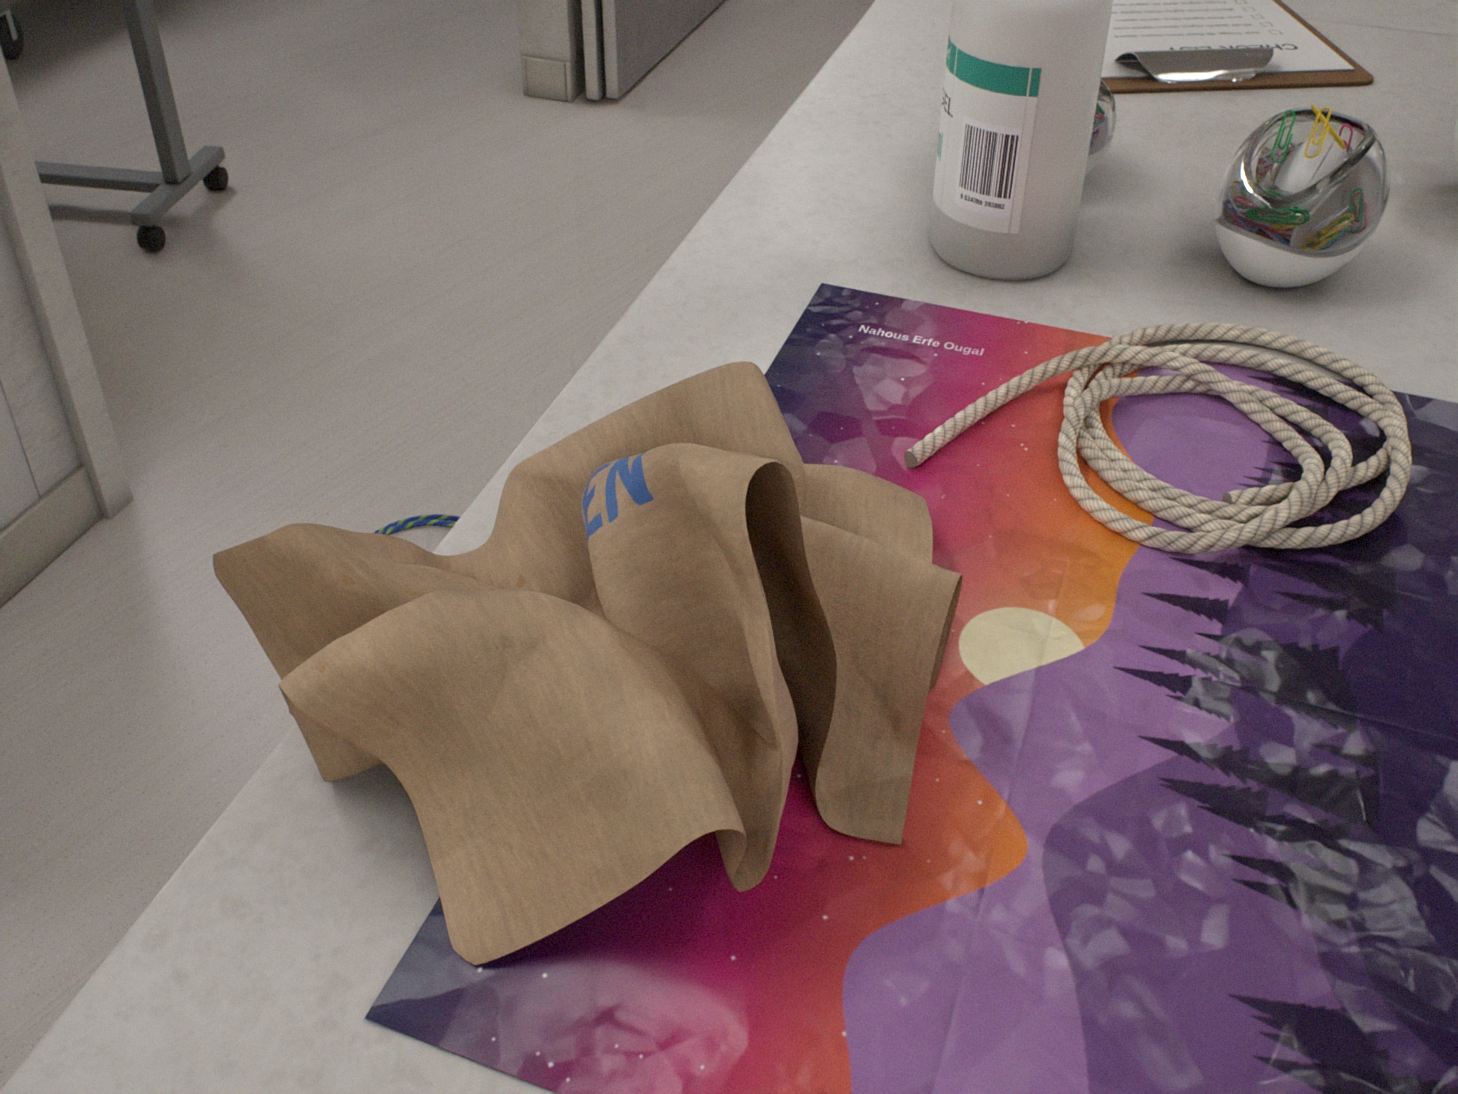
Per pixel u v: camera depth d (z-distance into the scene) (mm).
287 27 4165
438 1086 351
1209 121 835
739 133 3551
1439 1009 367
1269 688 460
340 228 3130
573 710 368
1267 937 384
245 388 2613
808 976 374
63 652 2053
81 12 4268
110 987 373
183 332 2773
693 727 365
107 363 2681
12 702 1972
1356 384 605
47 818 1809
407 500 2343
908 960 378
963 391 600
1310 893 396
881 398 596
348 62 3939
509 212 3195
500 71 3886
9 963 1639
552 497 473
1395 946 382
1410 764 434
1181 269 689
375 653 375
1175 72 873
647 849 357
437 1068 354
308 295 2891
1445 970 376
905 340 634
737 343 633
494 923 379
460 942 379
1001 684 461
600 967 377
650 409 486
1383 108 851
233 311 2838
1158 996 370
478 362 2686
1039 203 654
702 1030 362
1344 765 434
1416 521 530
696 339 636
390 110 3666
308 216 3177
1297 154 663
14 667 2028
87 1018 365
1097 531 525
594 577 431
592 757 365
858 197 752
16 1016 1585
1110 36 936
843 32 4138
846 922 388
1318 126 655
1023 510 535
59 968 1634
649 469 414
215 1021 365
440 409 2558
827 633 397
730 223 728
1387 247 708
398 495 2353
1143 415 586
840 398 596
